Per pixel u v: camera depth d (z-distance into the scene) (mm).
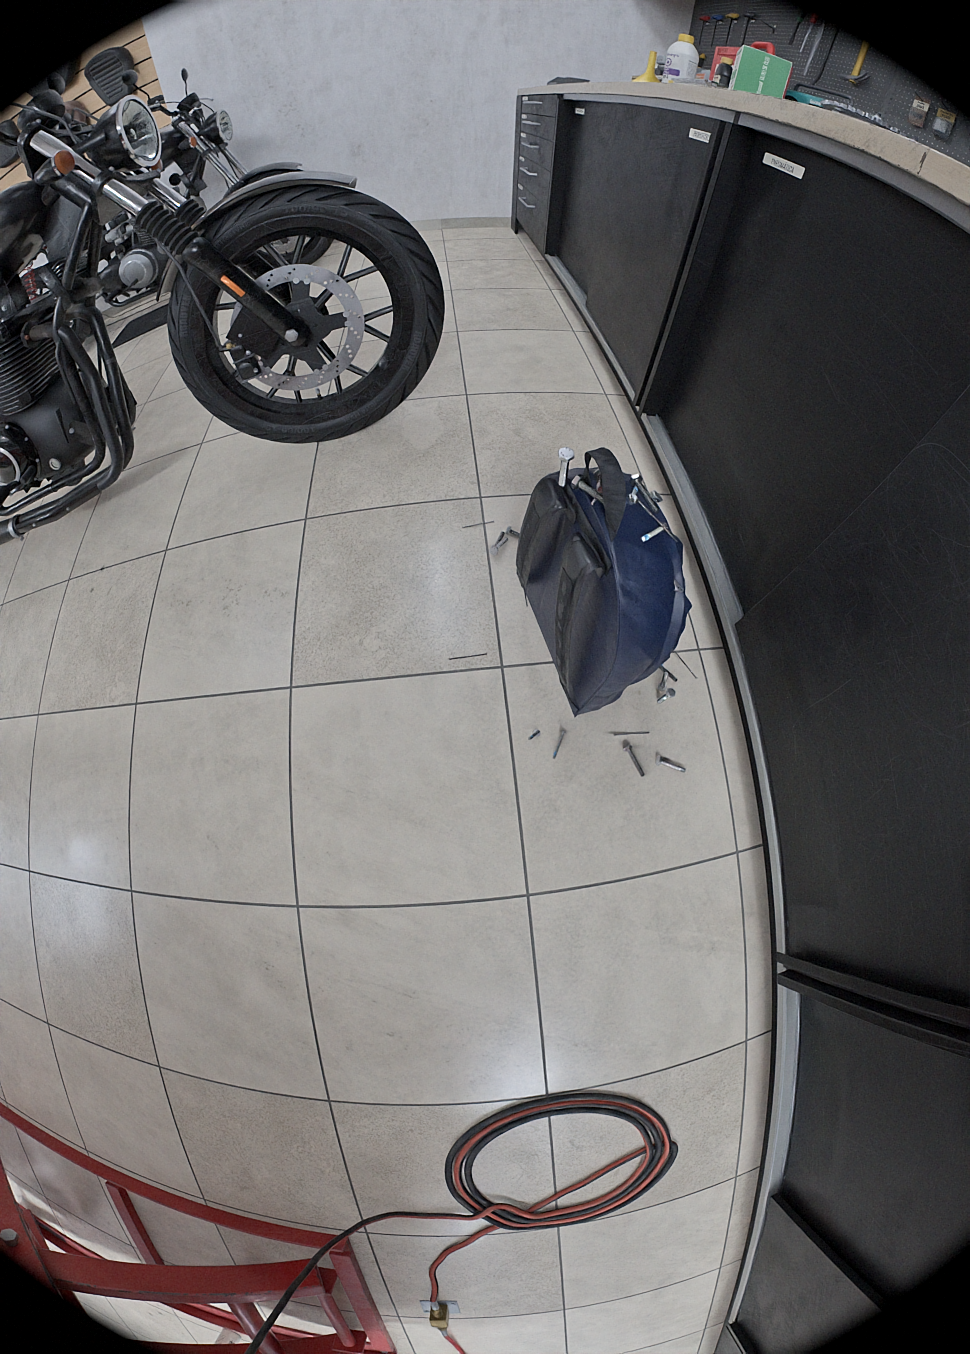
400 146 1124
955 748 278
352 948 655
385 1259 391
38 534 967
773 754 624
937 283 164
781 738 602
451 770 757
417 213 1539
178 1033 570
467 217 1593
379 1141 522
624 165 557
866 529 378
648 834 720
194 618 849
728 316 535
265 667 814
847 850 439
